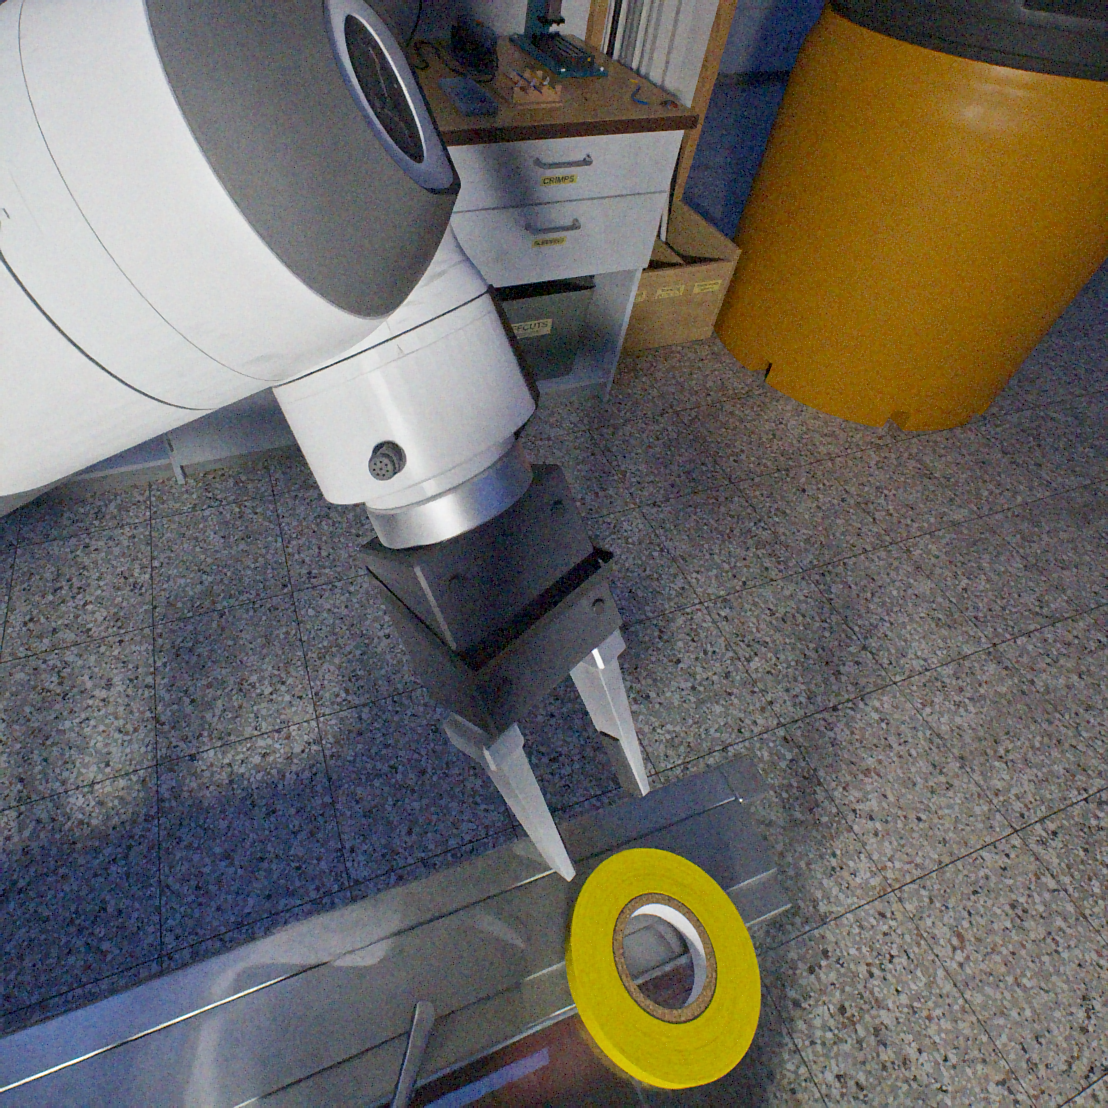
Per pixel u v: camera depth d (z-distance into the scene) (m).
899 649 1.525
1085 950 1.133
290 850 1.174
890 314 1.844
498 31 1.845
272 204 0.118
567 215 1.570
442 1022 0.313
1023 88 1.464
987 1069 1.017
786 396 2.158
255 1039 0.301
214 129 0.111
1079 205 1.571
